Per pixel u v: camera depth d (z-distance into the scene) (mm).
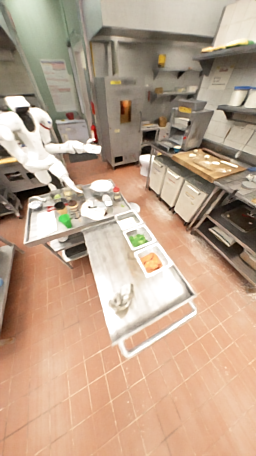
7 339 1097
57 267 1626
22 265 1650
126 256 792
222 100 1577
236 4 1234
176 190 1925
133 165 3553
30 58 2979
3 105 1985
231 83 1451
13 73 1857
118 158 3494
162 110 3350
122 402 936
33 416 902
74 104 3843
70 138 3952
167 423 876
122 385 989
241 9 1216
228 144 1670
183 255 1713
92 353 1107
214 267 1600
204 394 955
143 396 953
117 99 2277
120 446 825
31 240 858
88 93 3431
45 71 3195
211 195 1407
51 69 3209
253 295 1386
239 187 1180
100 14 1521
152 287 672
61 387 986
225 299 1365
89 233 916
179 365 1054
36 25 2719
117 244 851
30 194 2698
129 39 2203
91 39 2060
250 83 1318
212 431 854
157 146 1987
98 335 1185
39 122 1021
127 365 1059
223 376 1012
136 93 2323
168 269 734
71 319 1268
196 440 834
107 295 650
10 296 1413
